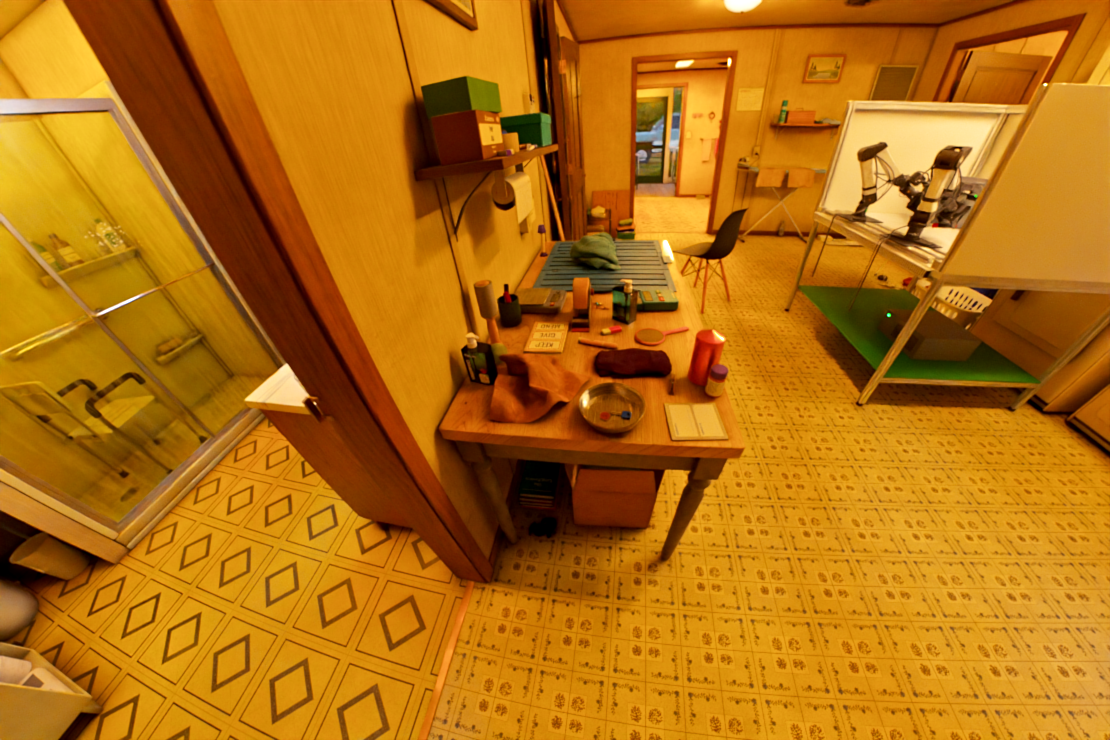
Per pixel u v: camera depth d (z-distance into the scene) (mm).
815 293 2229
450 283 841
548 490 1340
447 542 921
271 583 1181
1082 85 675
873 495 1224
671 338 994
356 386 524
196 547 1314
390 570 1216
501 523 1142
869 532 1111
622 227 3955
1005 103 2450
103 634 1007
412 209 652
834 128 3165
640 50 3099
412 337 688
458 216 857
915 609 886
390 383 620
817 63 2834
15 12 948
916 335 1517
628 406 768
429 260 734
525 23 1326
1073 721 593
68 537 1094
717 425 701
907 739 659
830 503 1232
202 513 1464
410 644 1003
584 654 950
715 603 1019
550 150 1044
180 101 268
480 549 1066
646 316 1112
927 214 1248
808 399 1712
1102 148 741
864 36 2611
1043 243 946
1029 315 1436
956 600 878
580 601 1082
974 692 695
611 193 4144
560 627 1021
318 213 428
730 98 3214
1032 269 1008
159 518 1429
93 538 1175
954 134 1550
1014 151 822
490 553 1198
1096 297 1146
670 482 1426
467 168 621
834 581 1004
